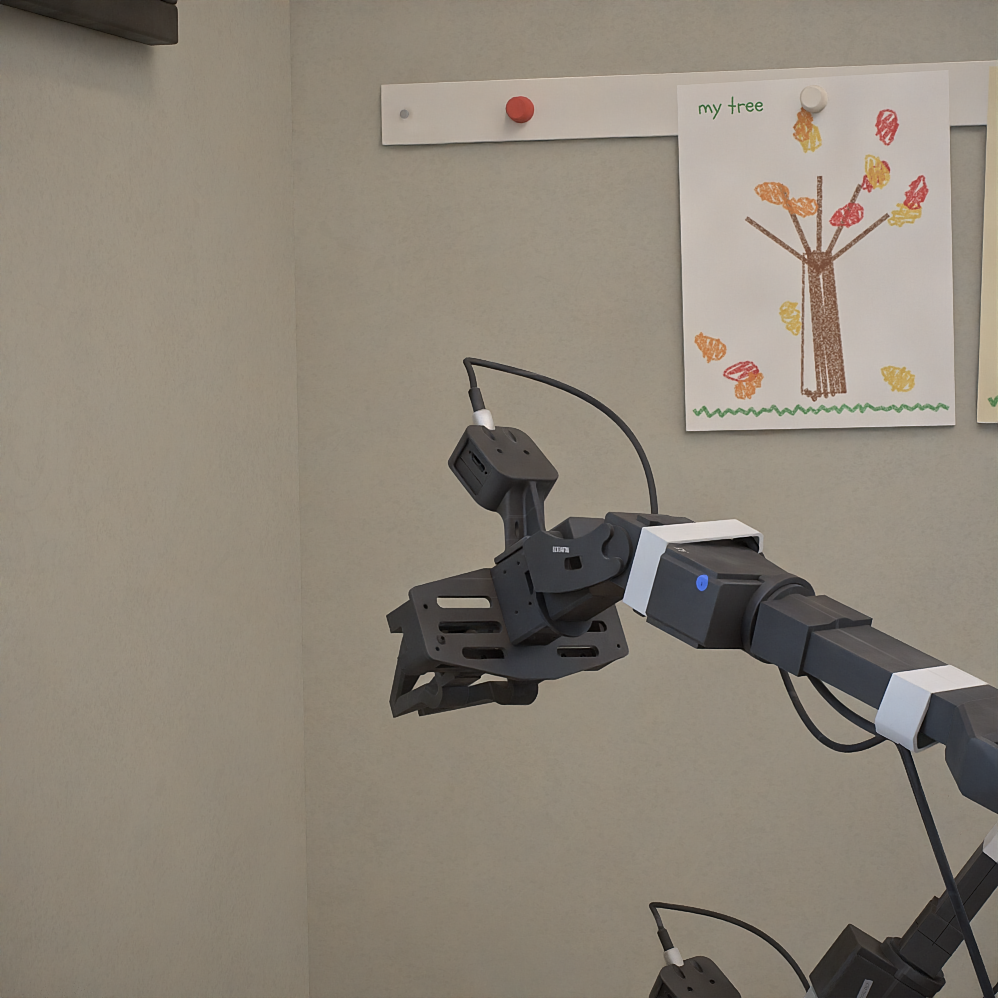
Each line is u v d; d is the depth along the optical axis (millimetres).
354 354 2140
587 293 2087
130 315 1799
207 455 1948
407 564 2141
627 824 2110
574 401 2096
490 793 2138
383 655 2152
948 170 2002
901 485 2034
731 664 2079
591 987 2128
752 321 2049
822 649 1211
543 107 2080
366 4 2115
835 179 2024
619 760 2108
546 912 2133
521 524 1399
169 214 1871
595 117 2069
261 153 2065
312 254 2142
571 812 2121
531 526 1396
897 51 2011
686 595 1247
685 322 2062
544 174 2088
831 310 2032
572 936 2129
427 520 2134
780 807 2077
